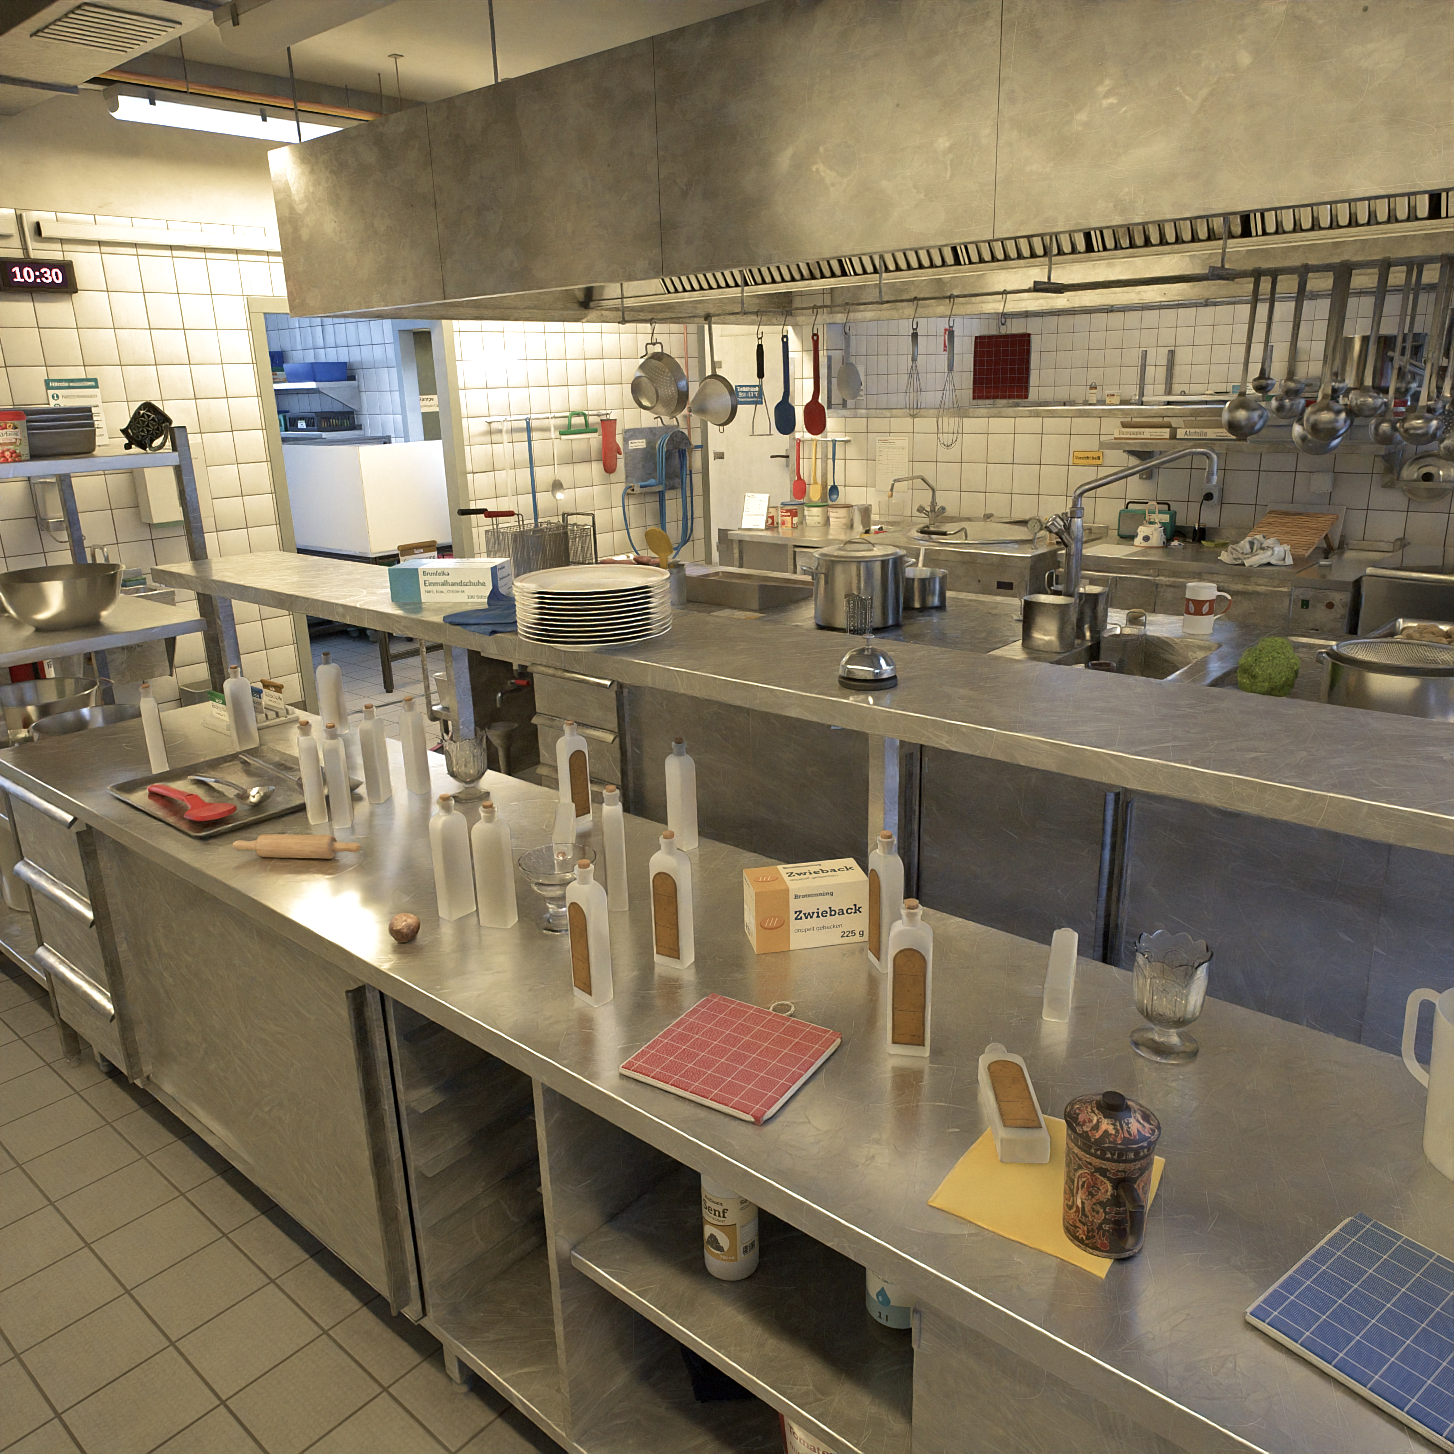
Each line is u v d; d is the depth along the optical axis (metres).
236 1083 2.268
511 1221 2.027
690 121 2.920
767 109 2.762
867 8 2.531
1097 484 3.108
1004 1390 1.066
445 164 3.576
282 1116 2.096
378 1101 1.800
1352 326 8.713
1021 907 2.990
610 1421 1.736
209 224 5.160
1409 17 1.905
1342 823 1.148
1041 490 5.851
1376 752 1.263
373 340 7.671
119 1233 2.413
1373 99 1.965
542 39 4.841
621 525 7.411
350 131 3.851
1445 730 1.329
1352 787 1.163
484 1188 1.962
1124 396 9.975
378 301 3.979
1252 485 5.177
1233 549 4.710
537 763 4.743
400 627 2.205
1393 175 1.972
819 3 2.604
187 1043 2.402
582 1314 1.665
